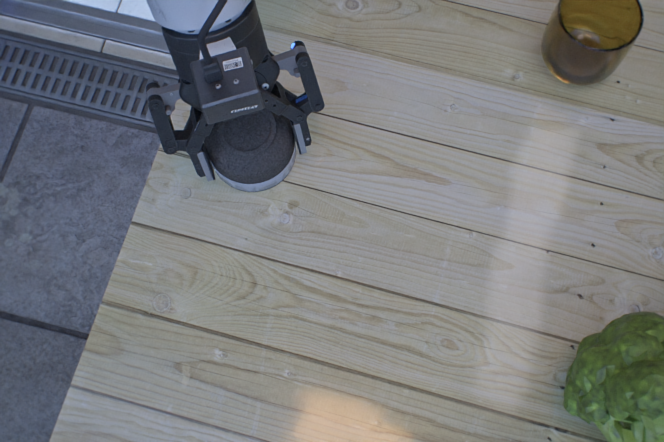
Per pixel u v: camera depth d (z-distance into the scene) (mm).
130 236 730
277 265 721
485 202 739
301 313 707
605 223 732
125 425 678
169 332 703
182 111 769
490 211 736
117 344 700
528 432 675
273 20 800
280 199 741
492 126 763
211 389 687
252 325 704
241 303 710
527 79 778
